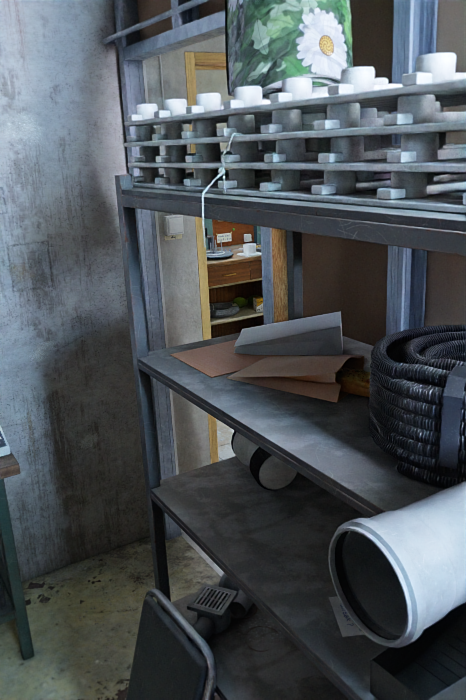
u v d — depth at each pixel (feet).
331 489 3.177
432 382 2.987
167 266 9.388
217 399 4.203
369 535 2.067
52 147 8.178
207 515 5.026
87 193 8.542
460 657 3.485
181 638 5.240
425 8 4.431
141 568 9.580
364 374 4.195
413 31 4.484
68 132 8.235
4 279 8.257
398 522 2.132
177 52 8.717
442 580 2.036
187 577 9.331
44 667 7.832
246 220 3.355
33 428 8.923
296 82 3.193
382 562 2.379
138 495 10.056
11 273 8.284
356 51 5.059
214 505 5.160
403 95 2.545
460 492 2.313
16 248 8.243
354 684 3.412
